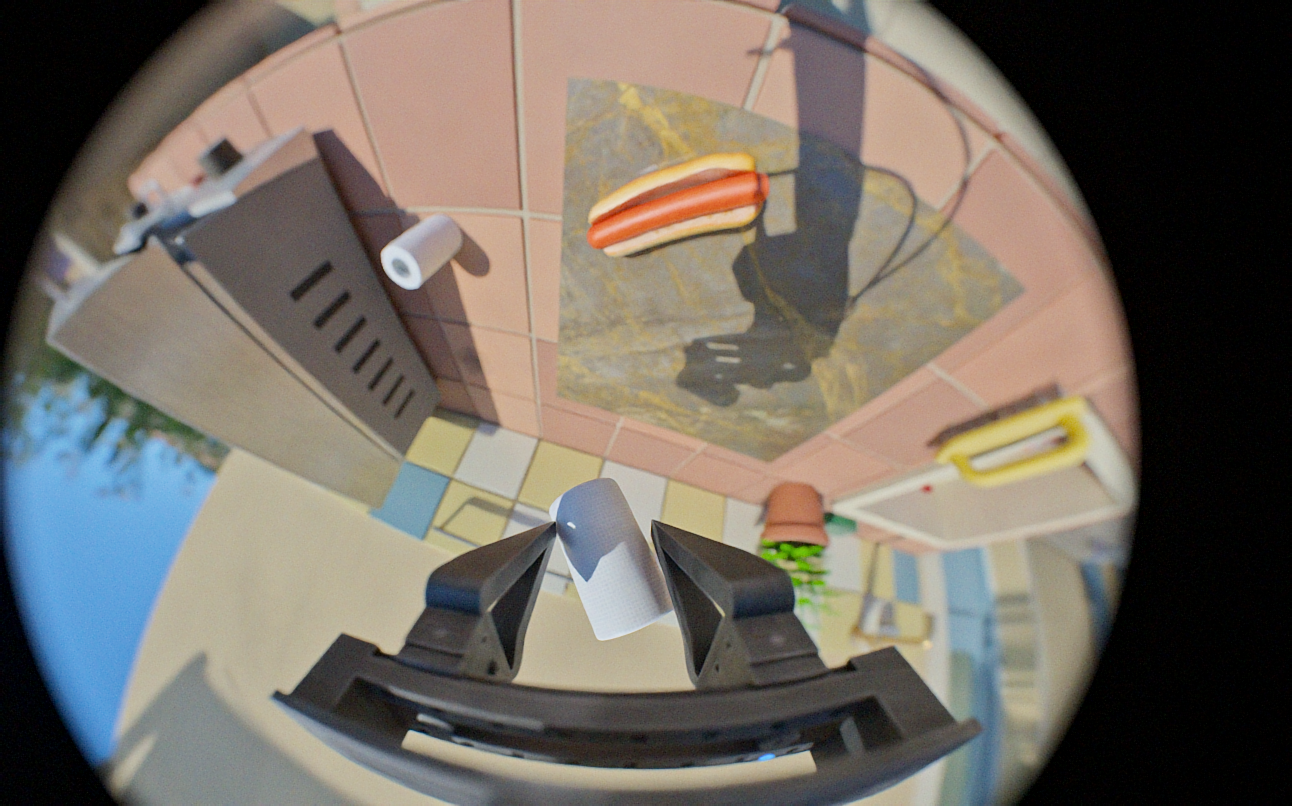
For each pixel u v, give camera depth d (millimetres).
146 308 82
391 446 417
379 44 85
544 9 71
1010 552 540
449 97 121
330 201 180
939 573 485
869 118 67
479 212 209
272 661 363
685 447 461
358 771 298
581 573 122
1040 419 98
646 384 352
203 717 265
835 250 138
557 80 106
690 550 85
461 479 563
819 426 294
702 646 78
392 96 119
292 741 298
